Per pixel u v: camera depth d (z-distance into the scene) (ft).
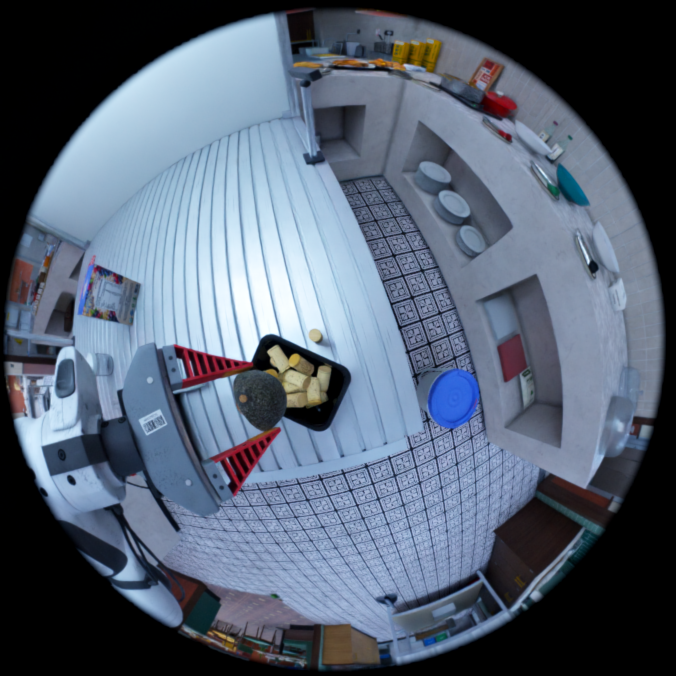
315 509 3.410
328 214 1.420
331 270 1.371
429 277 3.870
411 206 3.690
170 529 2.772
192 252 1.414
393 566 3.103
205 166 1.565
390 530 3.302
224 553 3.153
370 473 3.496
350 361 1.309
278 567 3.132
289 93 1.195
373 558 3.180
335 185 1.455
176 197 1.511
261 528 3.330
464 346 3.721
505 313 2.895
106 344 1.349
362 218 4.021
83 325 1.396
